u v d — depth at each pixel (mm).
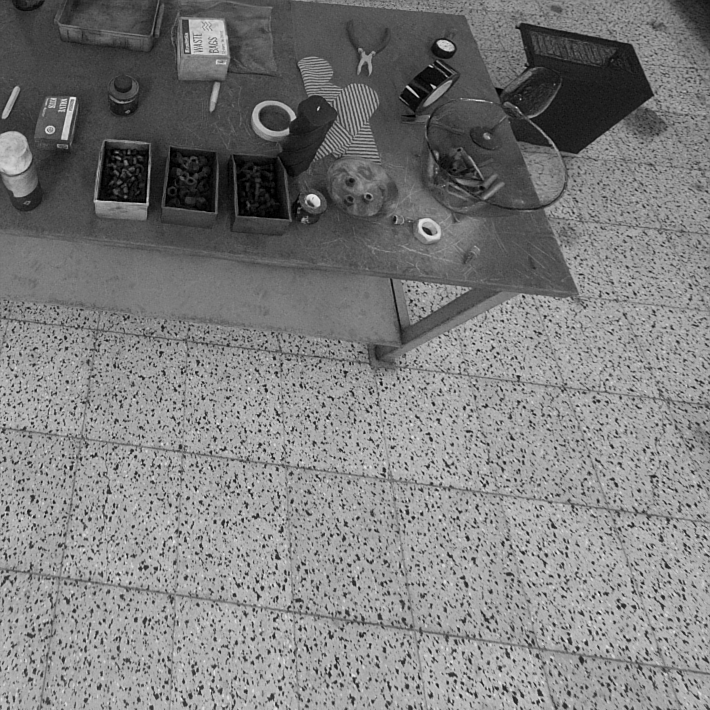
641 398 1618
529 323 1752
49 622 1283
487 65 2496
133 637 1269
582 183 2097
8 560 1352
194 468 1483
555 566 1368
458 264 1024
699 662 1263
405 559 1370
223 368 1646
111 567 1348
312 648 1264
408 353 1685
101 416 1558
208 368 1645
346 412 1578
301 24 1445
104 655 1249
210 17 1455
